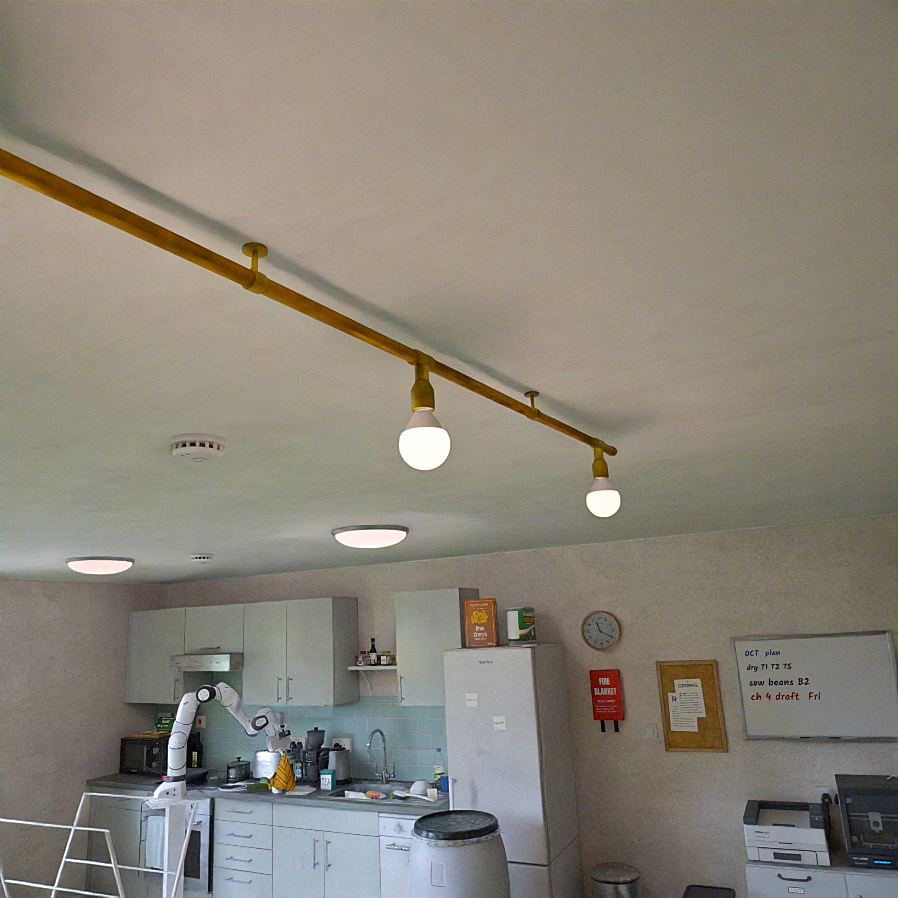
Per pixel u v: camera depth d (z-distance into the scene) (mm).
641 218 846
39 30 541
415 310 1064
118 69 584
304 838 4290
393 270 942
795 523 3930
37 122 638
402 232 852
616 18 559
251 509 2667
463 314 1085
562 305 1071
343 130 672
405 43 574
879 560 3715
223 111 639
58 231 811
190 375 1280
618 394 1510
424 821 3526
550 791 3766
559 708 4099
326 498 2520
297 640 4918
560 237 880
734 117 678
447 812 3660
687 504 3064
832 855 3363
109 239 833
